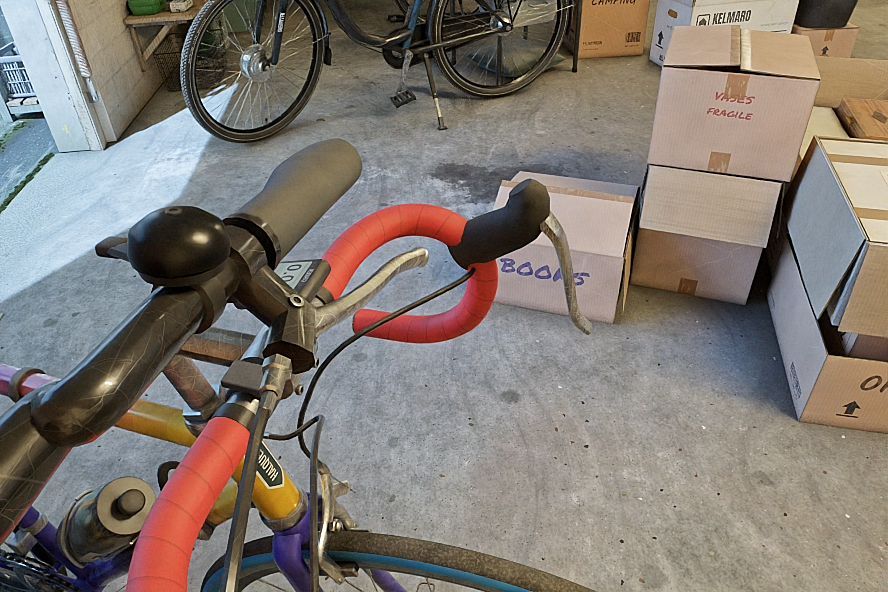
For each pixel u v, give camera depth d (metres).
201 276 0.239
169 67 3.375
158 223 0.233
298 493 0.558
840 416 1.442
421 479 1.401
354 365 1.697
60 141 2.850
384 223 0.541
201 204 2.434
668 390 1.581
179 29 3.918
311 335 0.275
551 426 1.506
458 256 0.562
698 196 1.656
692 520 1.293
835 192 1.376
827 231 1.371
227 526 1.325
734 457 1.412
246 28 4.381
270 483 0.527
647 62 3.540
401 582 1.215
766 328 1.748
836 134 1.882
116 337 0.215
